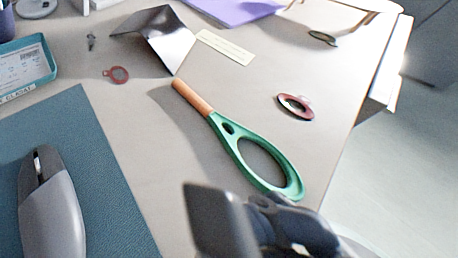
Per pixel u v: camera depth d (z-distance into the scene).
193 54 0.352
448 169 0.693
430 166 0.703
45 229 0.148
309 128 0.233
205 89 0.288
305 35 0.380
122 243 0.162
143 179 0.200
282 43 0.364
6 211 0.183
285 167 0.196
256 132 0.233
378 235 0.572
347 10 0.447
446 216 0.597
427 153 0.736
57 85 0.310
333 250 0.094
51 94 0.296
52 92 0.299
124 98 0.282
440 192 0.643
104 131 0.244
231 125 0.232
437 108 0.879
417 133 0.797
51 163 0.192
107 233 0.167
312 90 0.276
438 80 0.934
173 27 0.373
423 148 0.751
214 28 0.417
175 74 0.315
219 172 0.201
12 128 0.251
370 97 0.266
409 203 0.625
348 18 0.420
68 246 0.141
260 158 0.210
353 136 0.800
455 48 0.878
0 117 0.268
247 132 0.224
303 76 0.298
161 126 0.245
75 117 0.259
